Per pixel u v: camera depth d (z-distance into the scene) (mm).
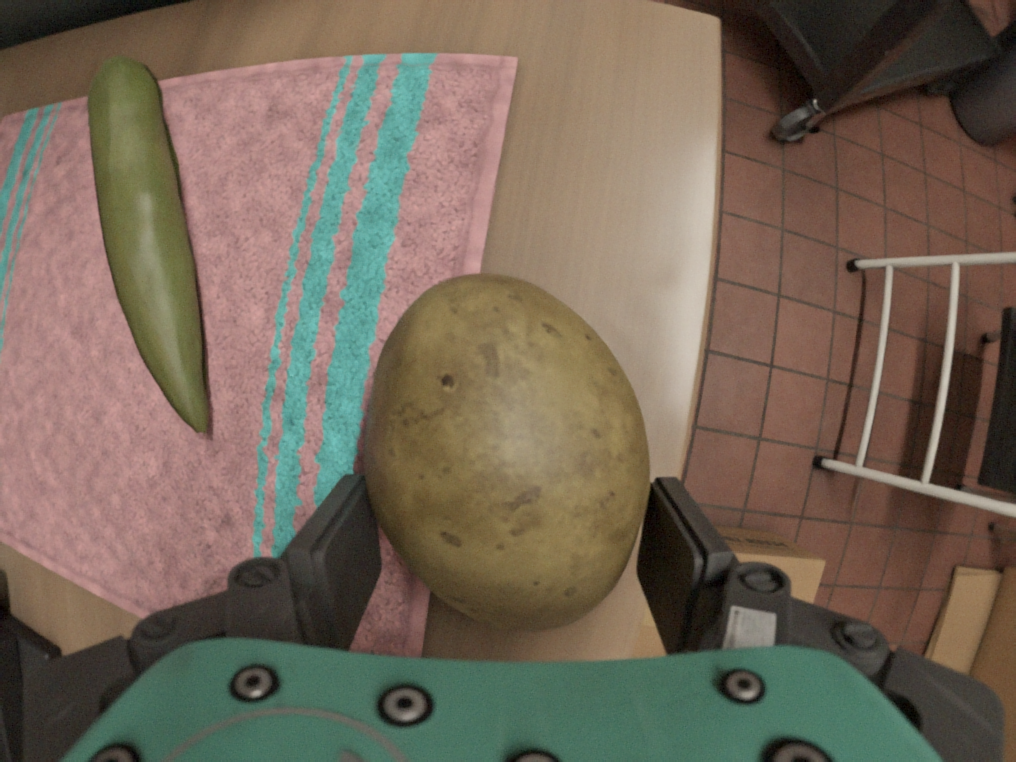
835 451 851
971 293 817
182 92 169
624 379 102
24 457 174
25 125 180
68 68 183
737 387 873
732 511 869
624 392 99
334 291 160
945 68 638
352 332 159
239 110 166
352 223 160
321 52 168
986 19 801
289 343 161
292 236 162
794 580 662
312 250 161
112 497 168
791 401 862
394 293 158
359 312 159
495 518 85
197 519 164
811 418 857
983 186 811
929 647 797
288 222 162
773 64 868
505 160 160
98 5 188
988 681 708
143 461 166
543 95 160
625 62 157
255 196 163
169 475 165
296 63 164
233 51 172
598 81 158
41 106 184
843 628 62
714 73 154
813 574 659
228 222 164
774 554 679
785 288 866
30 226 176
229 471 162
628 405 98
